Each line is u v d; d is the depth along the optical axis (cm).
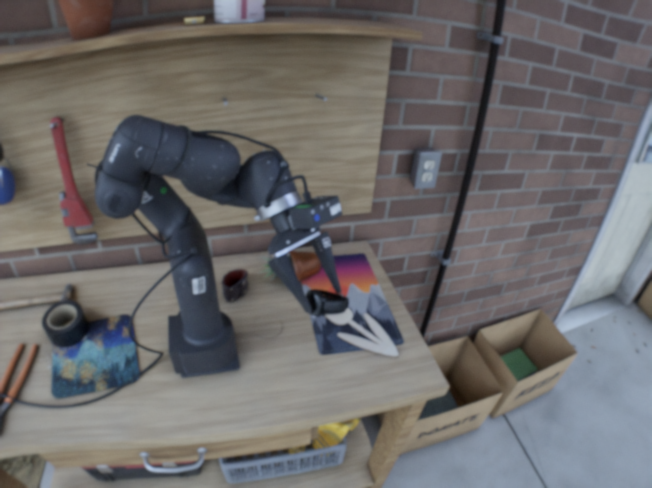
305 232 66.7
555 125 119.4
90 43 59.2
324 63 88.7
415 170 112.6
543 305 183.7
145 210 71.3
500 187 128.7
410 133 108.1
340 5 83.1
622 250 204.9
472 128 112.1
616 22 100.6
